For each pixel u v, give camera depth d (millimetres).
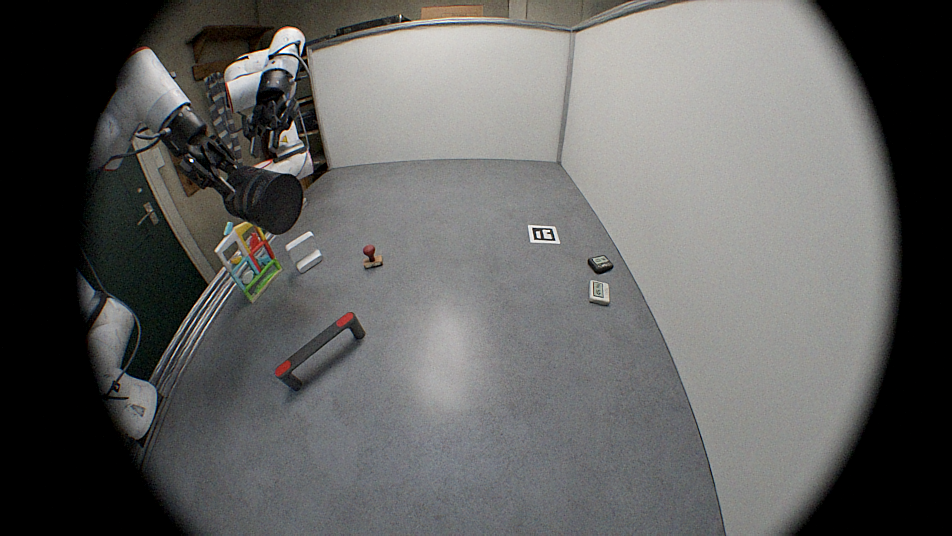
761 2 100
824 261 121
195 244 864
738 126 236
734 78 213
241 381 324
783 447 119
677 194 419
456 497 252
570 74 935
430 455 299
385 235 718
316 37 1113
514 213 823
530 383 400
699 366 333
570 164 1084
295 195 343
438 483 266
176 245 725
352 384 376
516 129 1141
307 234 572
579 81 864
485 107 1068
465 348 453
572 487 259
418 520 219
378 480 257
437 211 824
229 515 125
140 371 378
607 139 709
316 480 233
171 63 390
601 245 705
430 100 1034
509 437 327
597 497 241
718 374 283
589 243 710
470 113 1086
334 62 847
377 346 442
